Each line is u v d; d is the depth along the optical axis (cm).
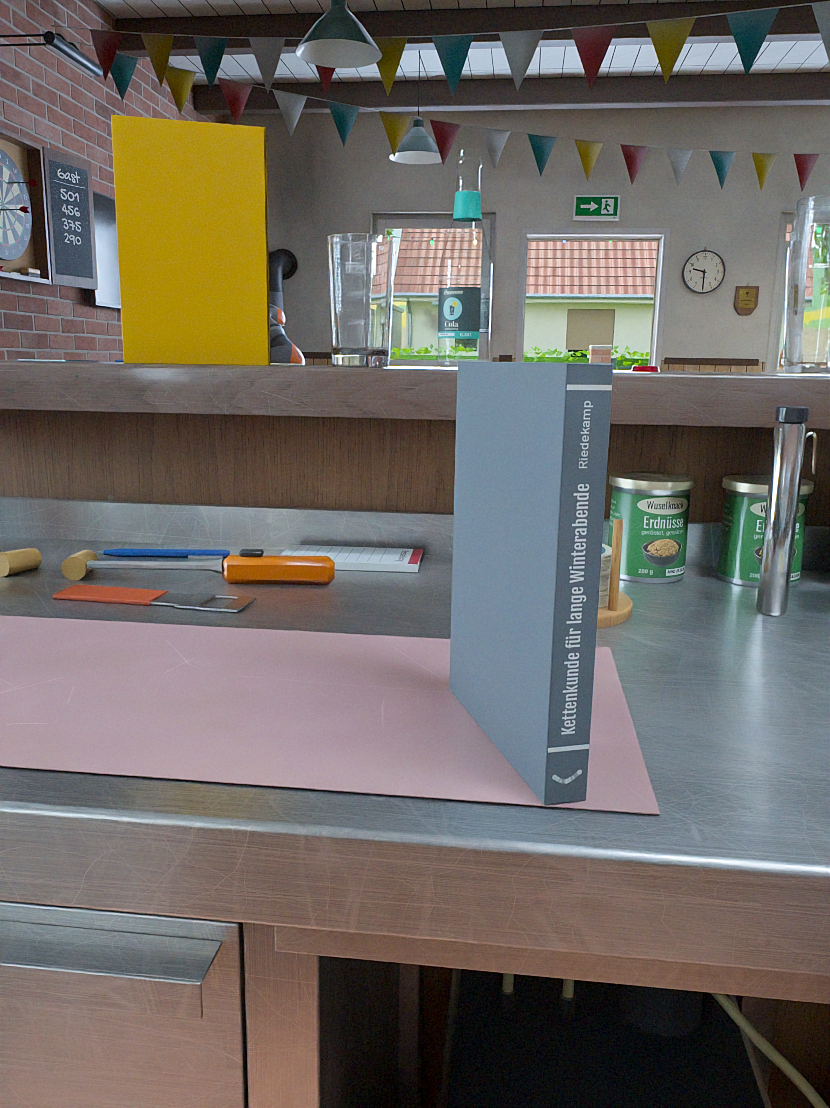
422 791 43.1
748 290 641.2
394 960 42.0
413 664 61.1
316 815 40.9
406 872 39.6
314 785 43.5
